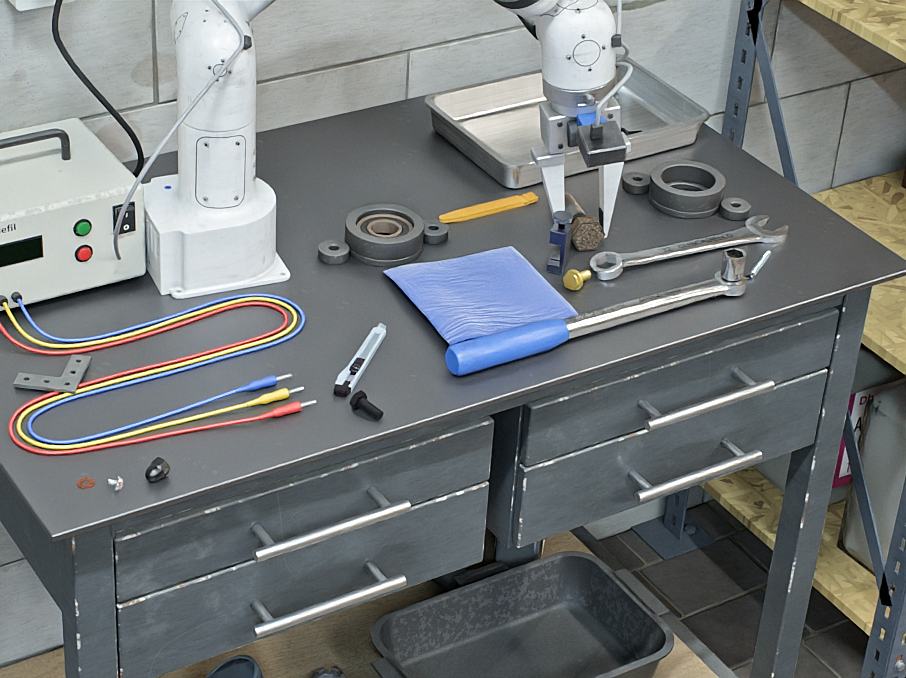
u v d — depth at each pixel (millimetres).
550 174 2186
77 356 1997
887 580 2774
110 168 2091
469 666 2661
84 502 1819
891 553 2752
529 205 2319
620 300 2159
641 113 2526
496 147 2428
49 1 2154
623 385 2137
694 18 2734
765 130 2922
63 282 2075
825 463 2401
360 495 2007
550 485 2155
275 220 2152
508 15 2558
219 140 2058
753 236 2274
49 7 2207
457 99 2469
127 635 1932
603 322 2090
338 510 2000
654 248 2230
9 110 2244
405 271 2159
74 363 1987
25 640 2651
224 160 2072
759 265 2224
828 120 2984
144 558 1893
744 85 2771
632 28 2682
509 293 2145
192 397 1964
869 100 3012
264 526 1957
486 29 2550
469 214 2282
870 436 2855
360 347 2042
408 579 2108
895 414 2803
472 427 2045
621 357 2067
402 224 2220
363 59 2472
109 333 2042
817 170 3026
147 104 2338
